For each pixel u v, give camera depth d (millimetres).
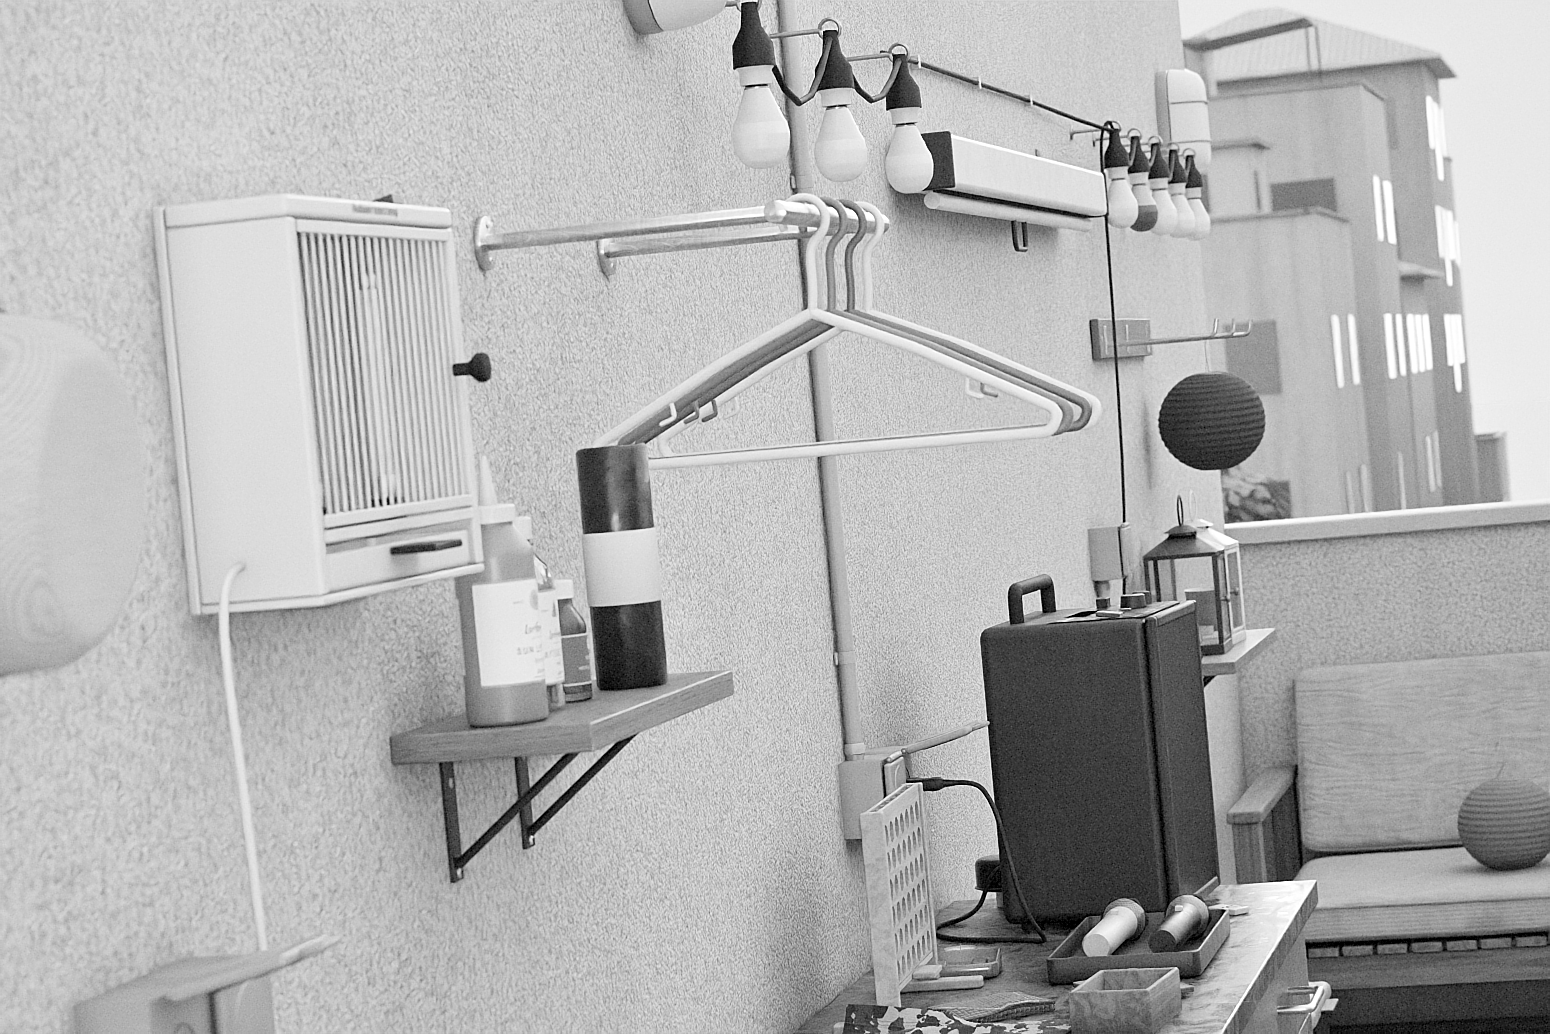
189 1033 2257
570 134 3391
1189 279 7780
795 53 4243
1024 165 5323
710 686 3095
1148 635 4389
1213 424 6822
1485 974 7164
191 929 2398
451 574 2669
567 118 3386
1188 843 4478
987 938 4401
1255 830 7246
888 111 4826
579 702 2957
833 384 4376
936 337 3260
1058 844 4436
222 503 2428
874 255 4666
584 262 3402
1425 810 7742
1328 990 5999
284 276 2410
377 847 2747
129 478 2004
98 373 1960
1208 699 7525
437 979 2852
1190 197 7316
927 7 5151
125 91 2404
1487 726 7760
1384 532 7932
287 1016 2547
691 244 3442
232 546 2428
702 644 3700
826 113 4157
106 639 2306
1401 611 7951
